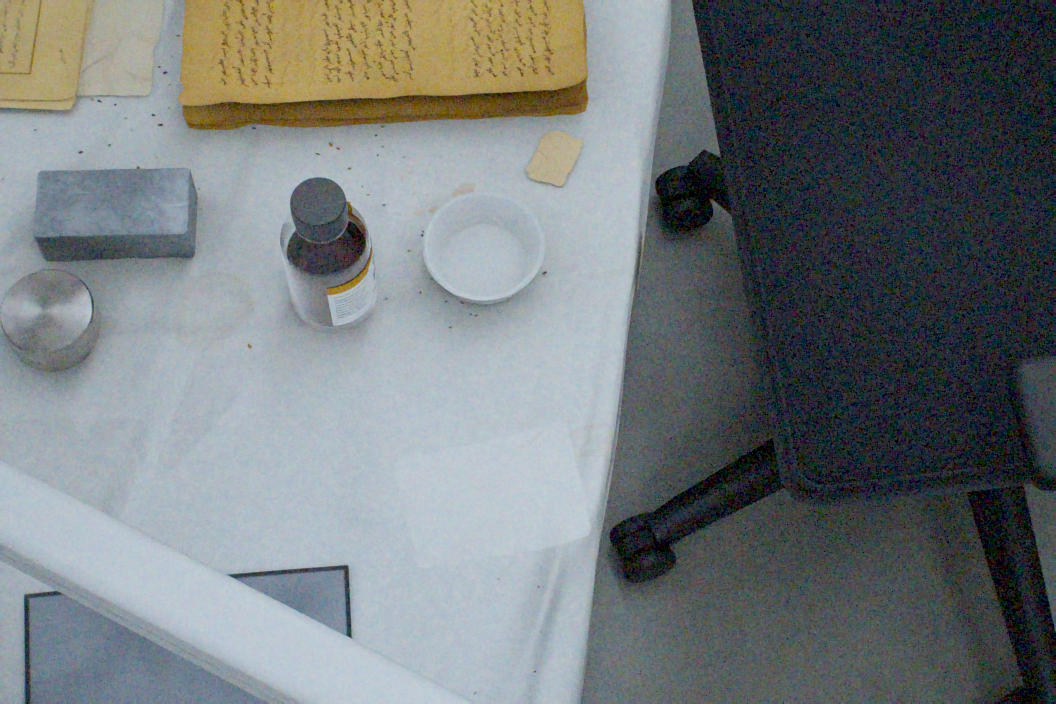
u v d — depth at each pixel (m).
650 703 1.871
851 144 1.565
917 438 1.471
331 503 1.147
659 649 1.891
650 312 2.026
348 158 1.233
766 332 1.513
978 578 1.920
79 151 1.234
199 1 1.257
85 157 1.232
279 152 1.235
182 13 1.272
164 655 1.110
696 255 2.051
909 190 1.549
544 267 1.205
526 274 1.188
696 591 1.913
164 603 0.671
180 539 1.138
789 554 1.928
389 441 1.162
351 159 1.233
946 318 1.495
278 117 1.235
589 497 1.149
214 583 0.673
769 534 1.936
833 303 1.506
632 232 1.215
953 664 1.887
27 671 1.106
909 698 1.874
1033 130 1.577
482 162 1.233
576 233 1.214
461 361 1.181
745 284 1.540
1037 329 1.490
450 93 1.222
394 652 1.113
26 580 1.128
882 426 1.474
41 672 1.106
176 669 1.107
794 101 1.576
